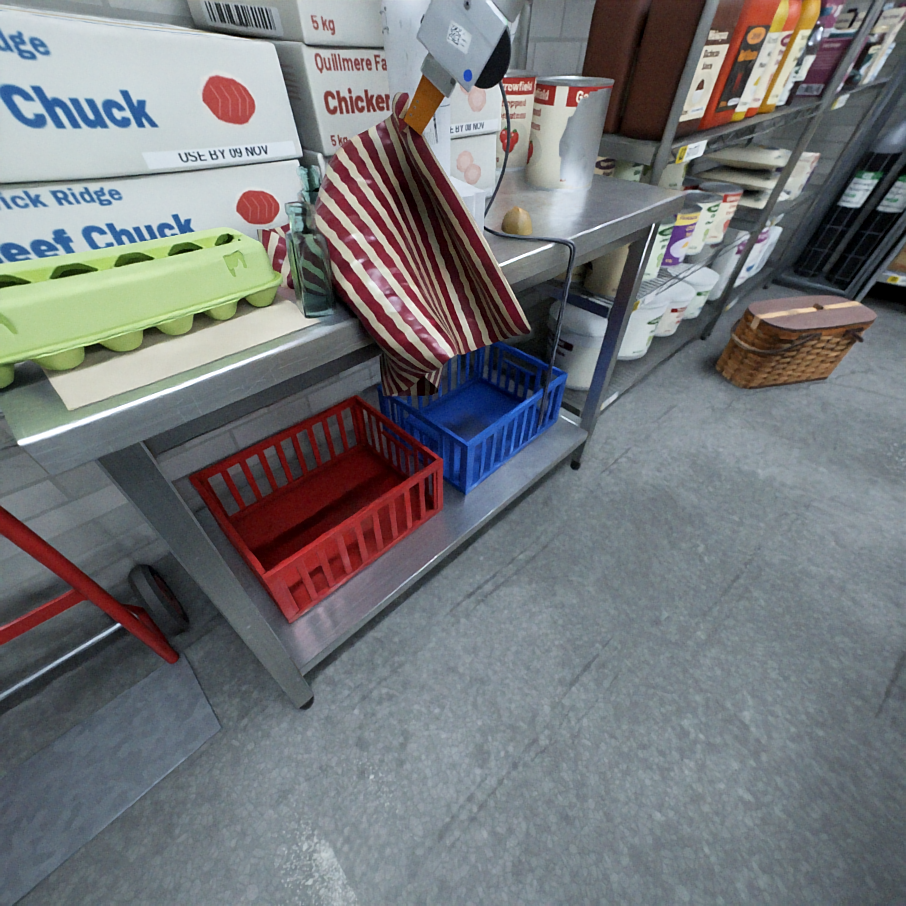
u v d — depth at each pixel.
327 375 0.555
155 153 0.500
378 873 0.819
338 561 1.050
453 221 0.485
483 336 0.596
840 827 0.897
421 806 0.884
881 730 1.018
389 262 0.489
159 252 0.455
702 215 1.552
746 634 1.156
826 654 1.129
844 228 2.513
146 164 0.499
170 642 1.103
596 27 1.041
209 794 0.895
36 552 0.712
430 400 1.464
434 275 0.563
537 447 1.369
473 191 0.640
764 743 0.984
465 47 0.363
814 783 0.941
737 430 1.766
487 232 0.738
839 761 0.971
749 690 1.059
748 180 1.958
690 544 1.357
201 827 0.862
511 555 1.311
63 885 0.819
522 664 1.083
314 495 1.198
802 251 2.946
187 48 0.484
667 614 1.188
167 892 0.807
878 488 1.555
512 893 0.806
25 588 0.989
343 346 0.509
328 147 0.618
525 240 0.714
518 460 1.325
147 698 1.009
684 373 2.062
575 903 0.802
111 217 0.502
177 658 1.054
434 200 0.493
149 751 0.939
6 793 0.902
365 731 0.972
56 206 0.472
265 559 1.049
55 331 0.379
